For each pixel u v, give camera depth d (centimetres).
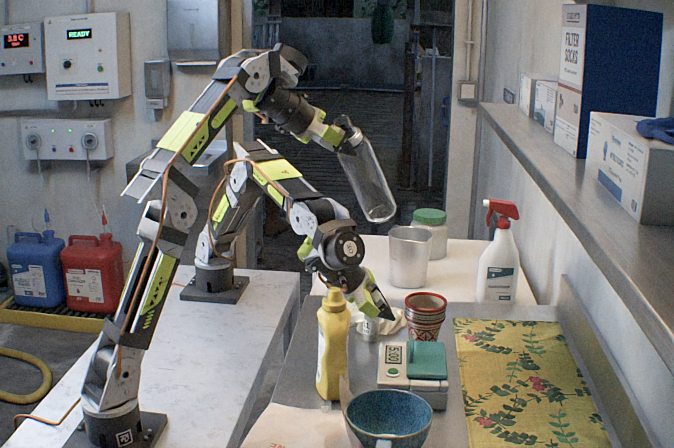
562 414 105.4
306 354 126.6
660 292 40.6
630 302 42.0
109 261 319.9
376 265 185.1
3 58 310.8
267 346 135.8
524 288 169.8
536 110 109.1
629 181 58.0
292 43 1372.4
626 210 58.8
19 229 353.3
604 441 97.2
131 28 310.4
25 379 276.7
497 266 155.8
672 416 80.4
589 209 59.1
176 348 134.0
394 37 1344.3
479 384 115.6
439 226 494.6
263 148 132.8
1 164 342.1
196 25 293.8
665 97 88.6
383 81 1377.1
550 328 136.3
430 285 171.8
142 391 117.8
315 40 1365.1
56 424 104.0
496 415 106.0
